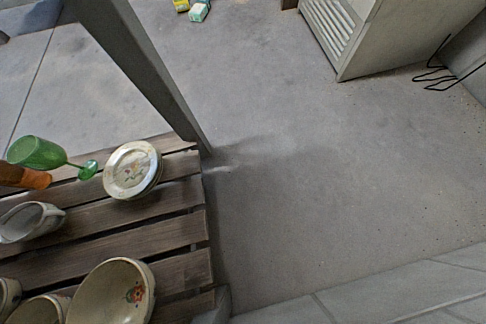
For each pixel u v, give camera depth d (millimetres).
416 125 647
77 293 309
